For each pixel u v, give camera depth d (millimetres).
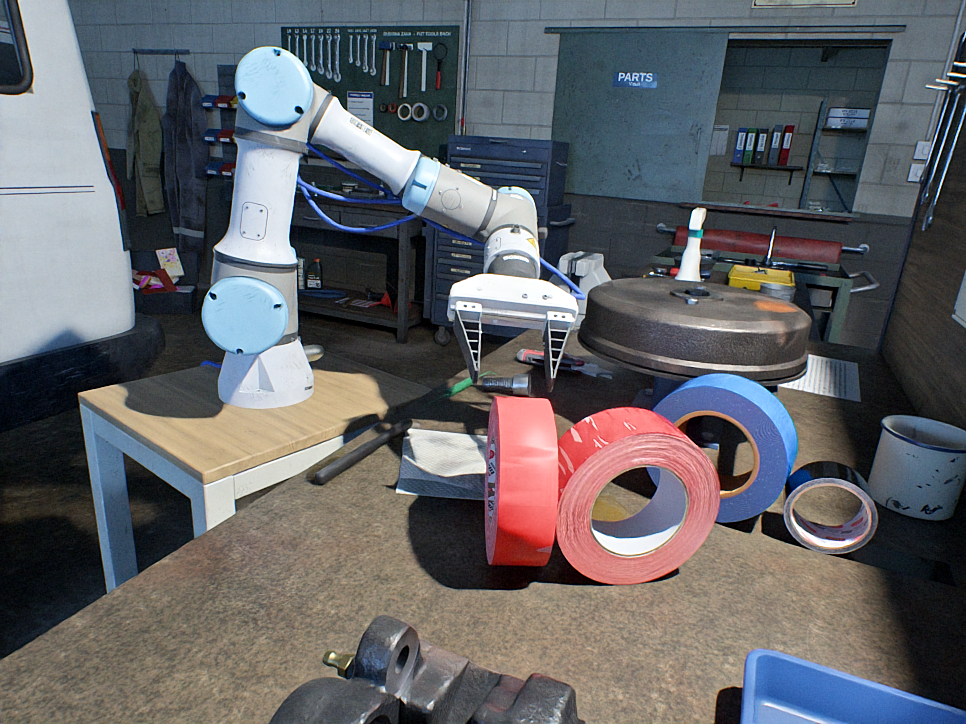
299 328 4369
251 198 688
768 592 507
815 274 2341
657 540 504
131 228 5681
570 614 467
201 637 422
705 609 483
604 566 495
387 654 298
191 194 5204
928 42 3170
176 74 4992
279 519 559
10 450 2485
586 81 3827
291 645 420
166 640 417
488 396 876
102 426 838
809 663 388
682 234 3741
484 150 3759
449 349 4139
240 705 373
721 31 3479
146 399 857
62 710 362
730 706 397
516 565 519
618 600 486
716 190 6657
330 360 1062
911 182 3350
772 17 3400
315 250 4961
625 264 4050
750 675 375
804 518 621
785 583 520
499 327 3957
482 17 3991
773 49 6131
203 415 821
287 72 642
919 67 3210
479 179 3818
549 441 465
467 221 737
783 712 390
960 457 609
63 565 1858
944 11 3116
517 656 425
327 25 4418
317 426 812
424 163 715
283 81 644
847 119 5707
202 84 4964
